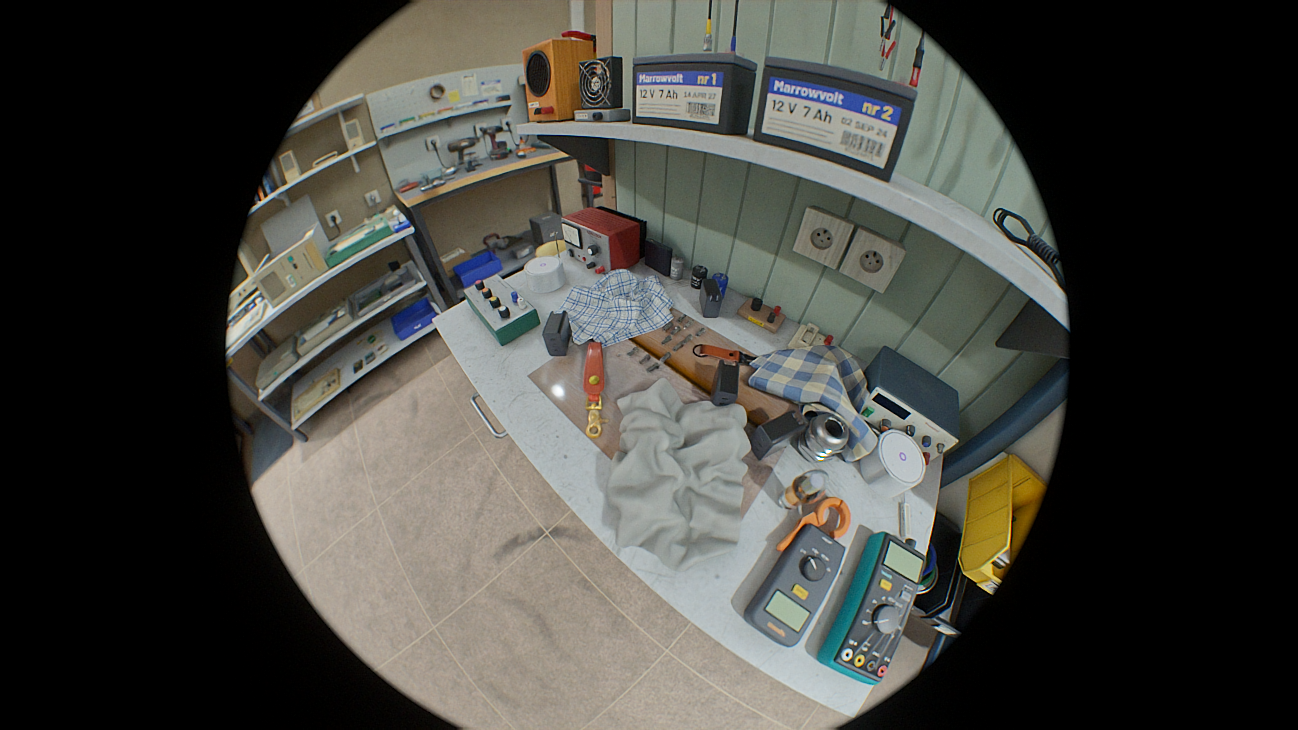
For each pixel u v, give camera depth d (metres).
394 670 0.463
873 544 0.259
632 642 0.698
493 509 0.984
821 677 0.176
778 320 0.555
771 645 0.213
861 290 0.444
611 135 0.354
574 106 0.425
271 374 0.786
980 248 0.149
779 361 0.470
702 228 0.613
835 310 0.501
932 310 0.363
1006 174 0.180
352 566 0.696
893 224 0.348
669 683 0.599
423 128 1.286
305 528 0.723
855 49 0.231
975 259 0.274
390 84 0.963
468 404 1.314
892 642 0.164
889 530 0.286
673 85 0.275
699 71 0.245
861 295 0.448
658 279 0.644
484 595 0.758
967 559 0.224
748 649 0.213
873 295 0.432
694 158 0.523
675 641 0.701
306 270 0.811
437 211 1.696
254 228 0.711
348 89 0.783
